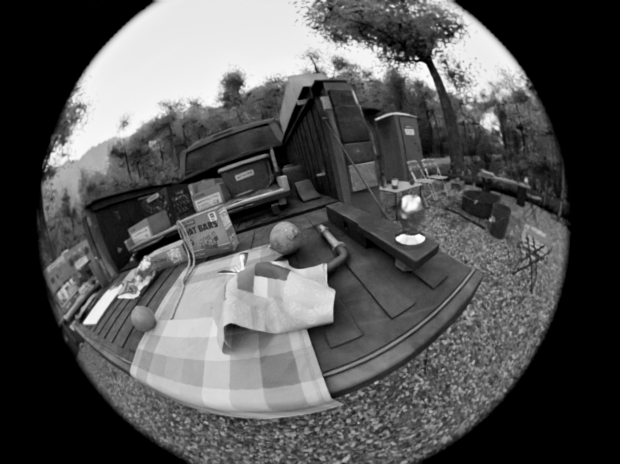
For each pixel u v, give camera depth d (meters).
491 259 0.694
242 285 0.165
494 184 1.654
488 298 0.460
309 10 1.779
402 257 0.179
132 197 0.780
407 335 0.118
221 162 1.555
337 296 0.202
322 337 0.149
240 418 0.294
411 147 3.434
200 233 0.411
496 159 3.319
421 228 1.653
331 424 0.268
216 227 0.409
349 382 0.089
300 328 0.152
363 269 0.240
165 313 0.199
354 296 0.197
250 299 0.160
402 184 2.208
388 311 0.152
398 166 3.755
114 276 0.428
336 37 2.825
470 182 2.458
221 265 0.362
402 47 2.196
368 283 0.208
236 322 0.118
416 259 0.155
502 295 0.367
